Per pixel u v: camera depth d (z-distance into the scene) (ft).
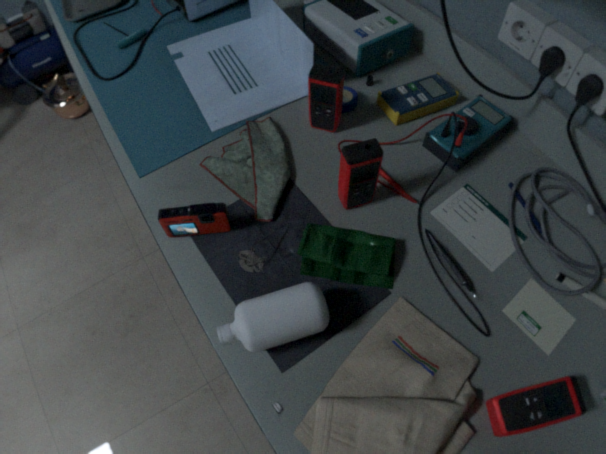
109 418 4.487
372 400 1.786
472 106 2.644
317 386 1.900
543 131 2.520
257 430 4.423
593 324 1.989
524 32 2.285
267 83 2.962
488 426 1.768
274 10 2.870
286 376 1.928
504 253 2.224
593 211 2.304
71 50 3.339
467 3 2.617
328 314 1.902
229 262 2.244
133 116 2.842
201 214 2.152
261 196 2.411
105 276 5.442
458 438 1.723
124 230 5.814
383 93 2.746
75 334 5.020
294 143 2.675
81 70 3.177
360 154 2.026
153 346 4.940
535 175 2.440
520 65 2.517
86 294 5.308
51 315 5.155
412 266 2.206
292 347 1.997
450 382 1.859
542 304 2.060
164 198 2.478
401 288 2.143
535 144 2.632
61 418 4.471
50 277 5.445
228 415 4.512
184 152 2.651
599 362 1.882
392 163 2.572
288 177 2.481
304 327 1.855
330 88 2.393
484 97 2.828
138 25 3.448
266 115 2.815
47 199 6.146
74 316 5.148
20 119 7.147
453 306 2.081
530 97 2.354
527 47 2.265
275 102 2.856
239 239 2.316
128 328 5.061
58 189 6.240
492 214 2.358
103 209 6.014
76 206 6.058
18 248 5.697
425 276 2.174
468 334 2.002
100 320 5.118
